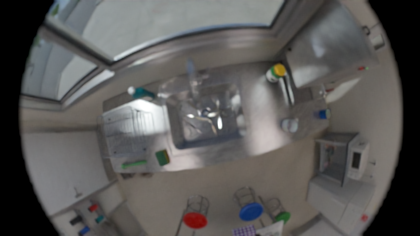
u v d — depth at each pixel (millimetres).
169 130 705
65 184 444
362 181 485
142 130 684
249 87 718
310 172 1548
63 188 376
